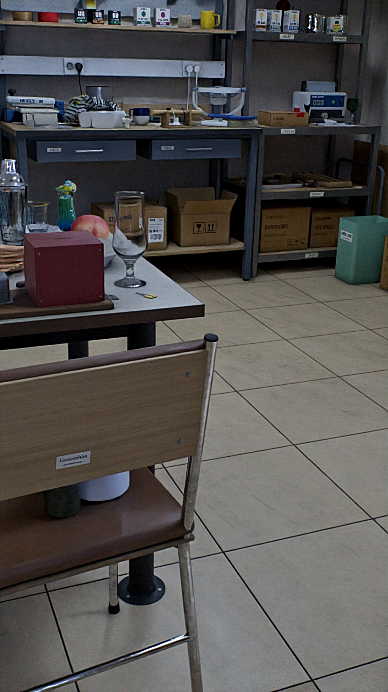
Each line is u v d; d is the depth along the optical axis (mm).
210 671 1565
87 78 4241
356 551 1964
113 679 1538
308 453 2452
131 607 1741
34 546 1163
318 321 3718
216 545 1973
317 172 4882
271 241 4480
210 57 4459
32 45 4077
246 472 2329
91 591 1790
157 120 4232
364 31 4426
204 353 1072
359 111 4593
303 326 3641
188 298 1521
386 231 4310
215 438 2534
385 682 1548
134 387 1043
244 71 4250
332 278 4475
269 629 1685
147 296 1519
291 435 2568
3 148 4146
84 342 2151
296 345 3393
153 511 1262
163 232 4156
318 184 4569
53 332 1484
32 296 1438
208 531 2034
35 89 4159
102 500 1281
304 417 2702
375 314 3846
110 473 1101
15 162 1830
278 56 4612
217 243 4330
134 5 4165
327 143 4940
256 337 3478
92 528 1212
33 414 986
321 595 1798
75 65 4055
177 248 4236
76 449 1049
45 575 1144
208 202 4162
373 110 4928
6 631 1659
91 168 4423
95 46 4198
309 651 1625
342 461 2409
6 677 1536
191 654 1310
